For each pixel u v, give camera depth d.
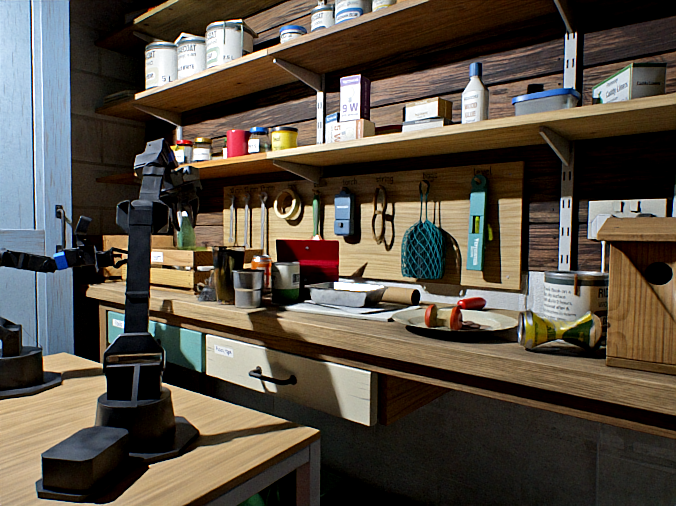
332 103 1.577
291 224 1.690
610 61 1.071
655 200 1.016
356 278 1.540
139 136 2.298
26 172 1.488
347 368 0.959
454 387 0.816
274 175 1.761
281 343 1.079
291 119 1.697
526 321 0.763
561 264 1.136
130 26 1.901
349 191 1.516
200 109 2.035
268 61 1.465
